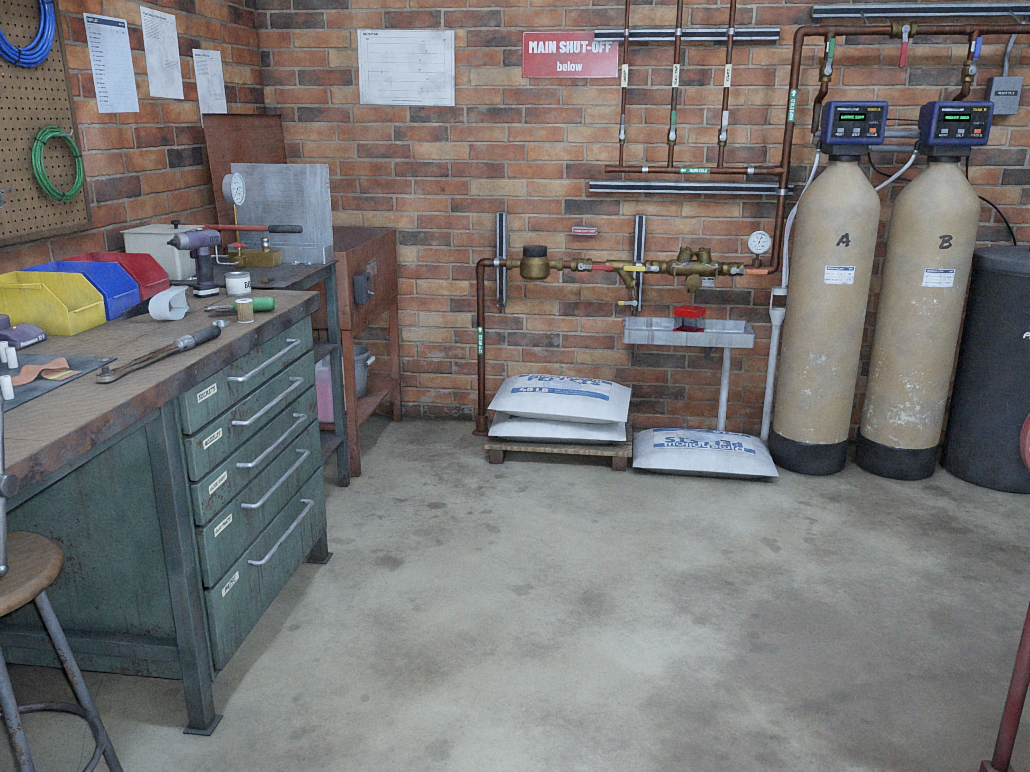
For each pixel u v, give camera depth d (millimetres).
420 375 3889
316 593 2498
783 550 2760
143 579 1870
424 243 3685
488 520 2955
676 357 3697
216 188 3013
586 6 3292
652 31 3251
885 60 3211
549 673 2143
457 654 2217
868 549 2769
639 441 3511
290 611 2406
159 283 2289
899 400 3216
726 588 2535
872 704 2036
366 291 3134
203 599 1873
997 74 3175
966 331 3236
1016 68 3160
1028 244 3353
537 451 3394
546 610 2417
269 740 1909
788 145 3200
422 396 3921
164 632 1910
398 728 1948
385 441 3669
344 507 3048
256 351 2044
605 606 2438
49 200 2231
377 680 2113
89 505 1825
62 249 2330
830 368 3198
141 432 1748
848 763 1849
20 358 1736
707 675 2139
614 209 3528
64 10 2293
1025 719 1987
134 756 1859
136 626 1915
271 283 2548
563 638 2288
